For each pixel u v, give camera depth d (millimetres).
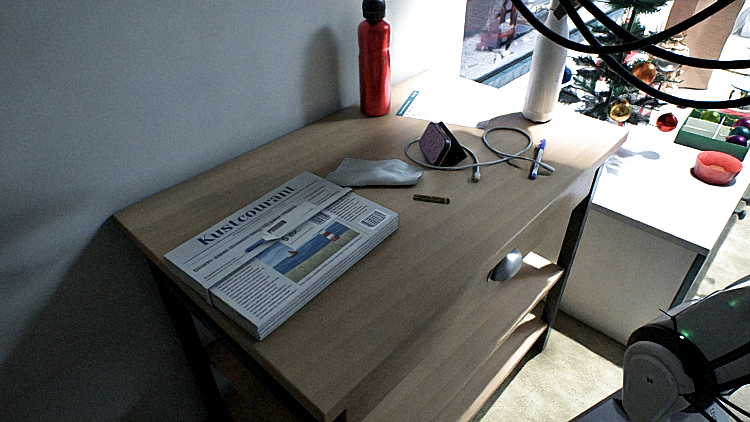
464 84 1262
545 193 870
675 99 307
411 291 685
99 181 805
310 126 1087
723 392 712
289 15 946
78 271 843
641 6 1265
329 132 1063
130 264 913
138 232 798
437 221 810
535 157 968
